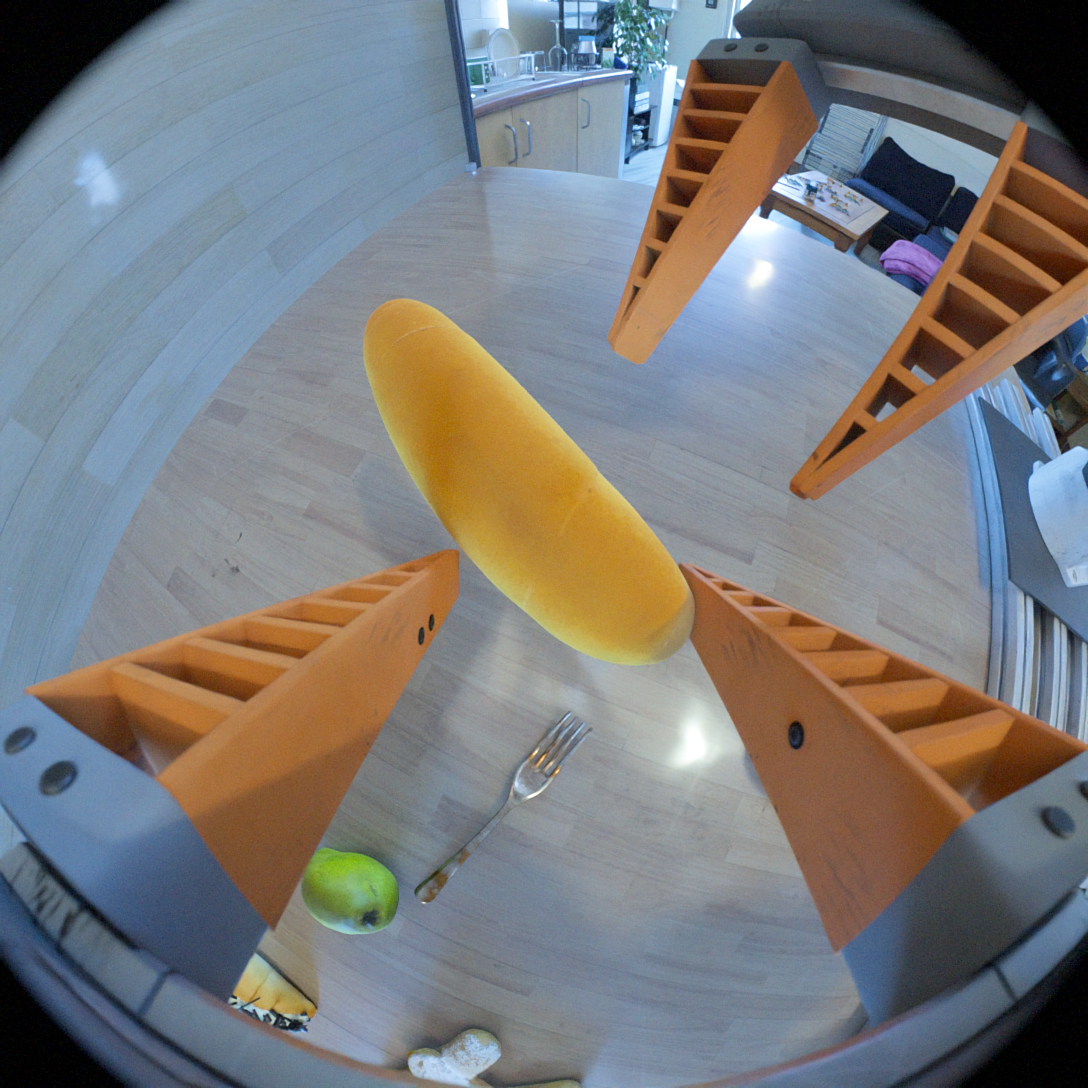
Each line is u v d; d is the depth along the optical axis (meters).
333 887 0.182
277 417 0.390
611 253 0.467
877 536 0.314
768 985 0.186
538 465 0.098
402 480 0.350
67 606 0.287
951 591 0.290
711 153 0.067
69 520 0.271
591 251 0.470
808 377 0.382
